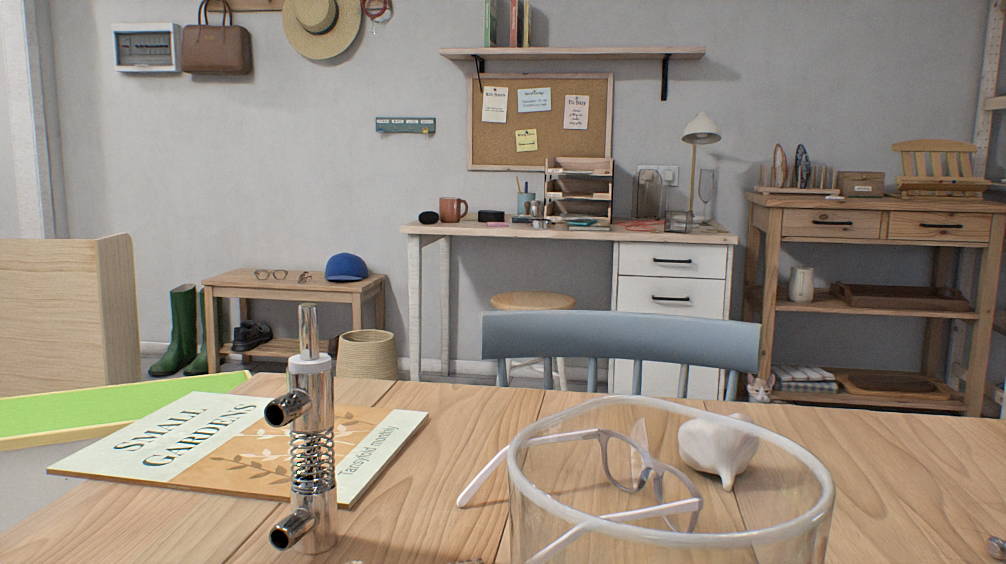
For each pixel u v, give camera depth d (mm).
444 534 551
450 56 3101
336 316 3514
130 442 696
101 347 2963
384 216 3397
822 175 2893
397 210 3383
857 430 768
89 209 3622
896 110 2994
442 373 3398
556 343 1068
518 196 3163
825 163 3069
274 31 3335
